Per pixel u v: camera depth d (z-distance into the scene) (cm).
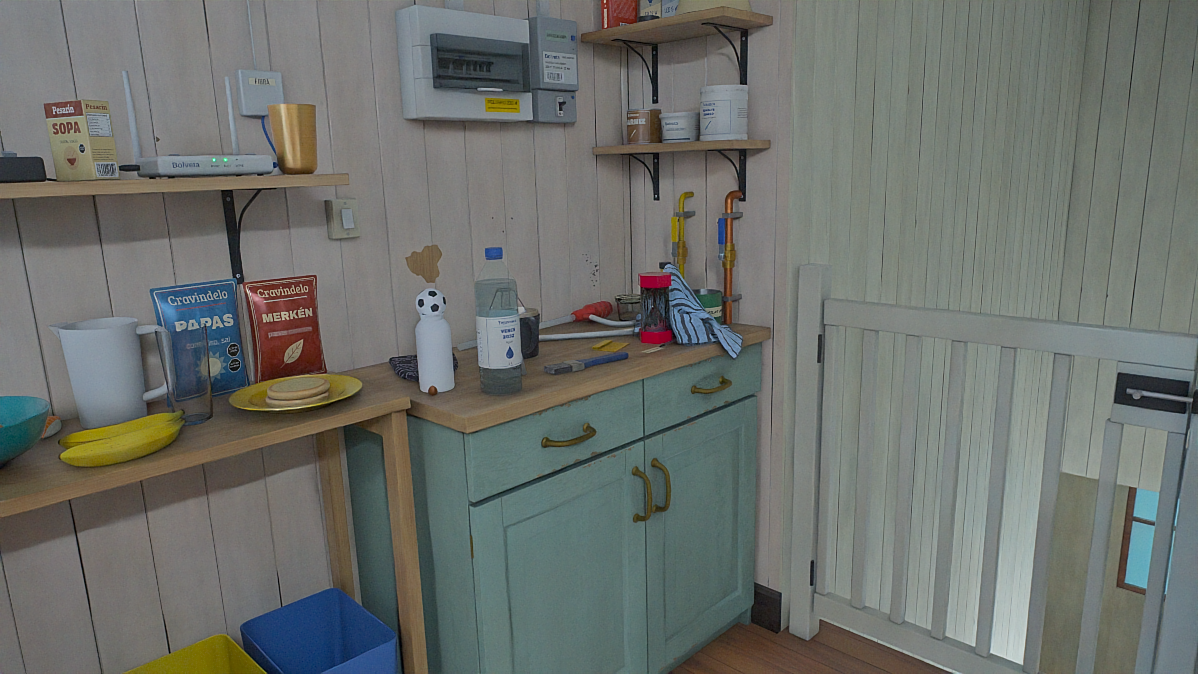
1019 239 315.7
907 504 185.5
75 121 110.8
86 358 123.1
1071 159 352.2
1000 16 269.7
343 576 167.9
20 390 128.2
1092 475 372.3
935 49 236.3
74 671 139.4
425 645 152.0
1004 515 351.6
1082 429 371.7
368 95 164.5
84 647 140.0
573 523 159.4
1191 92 321.7
